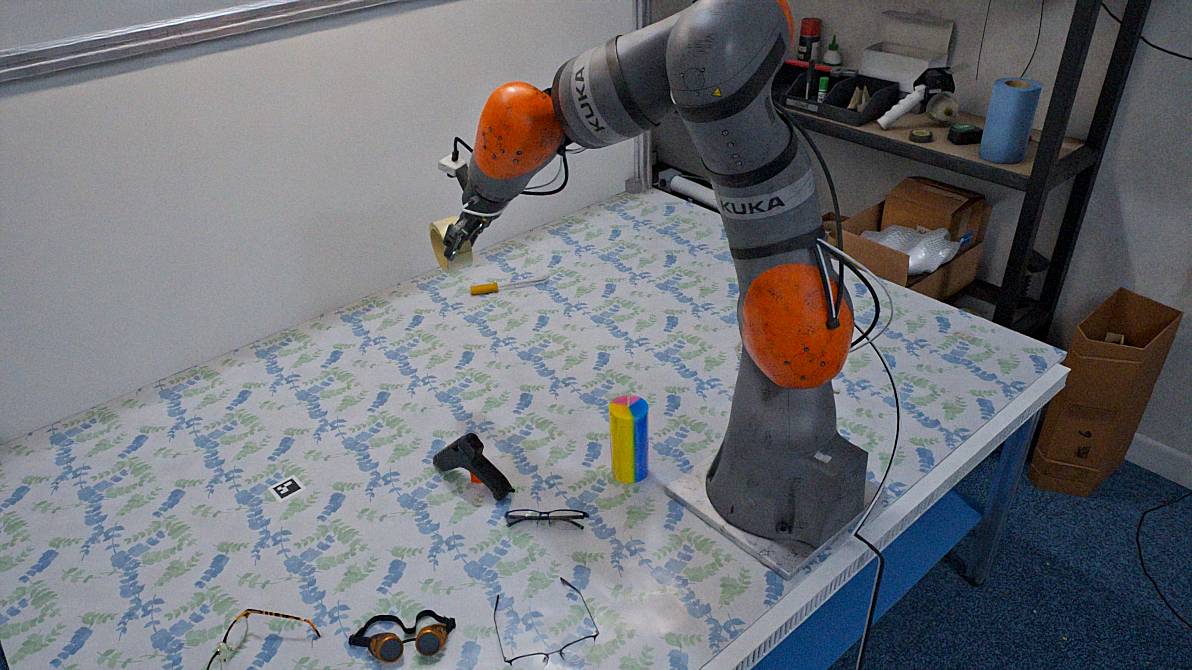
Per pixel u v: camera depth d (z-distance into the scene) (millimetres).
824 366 1181
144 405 1806
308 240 1982
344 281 2089
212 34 1633
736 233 1167
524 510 1459
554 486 1540
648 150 2554
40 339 1688
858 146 2871
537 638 1269
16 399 1703
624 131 1179
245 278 1917
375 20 1875
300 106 1842
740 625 1271
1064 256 2419
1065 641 2051
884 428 1630
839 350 1182
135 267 1751
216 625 1318
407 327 2016
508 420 1705
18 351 1670
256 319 1976
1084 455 2365
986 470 2551
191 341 1894
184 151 1723
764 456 1343
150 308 1805
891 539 1453
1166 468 2478
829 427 1340
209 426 1735
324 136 1905
